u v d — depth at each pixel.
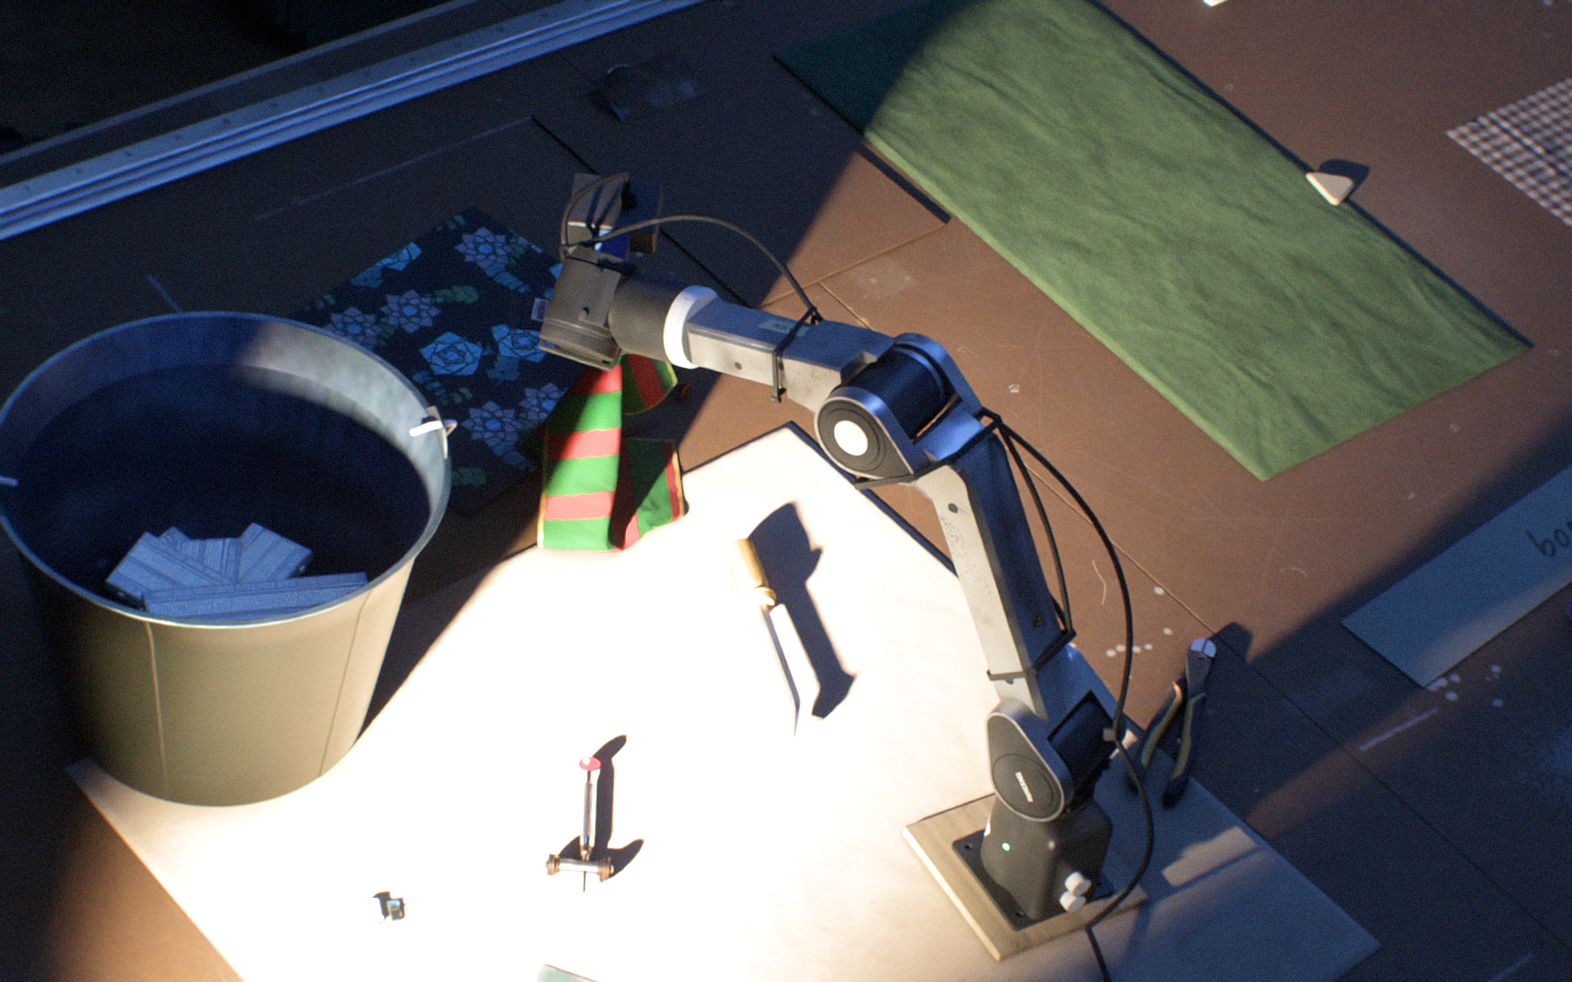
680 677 2.534
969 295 2.923
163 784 2.354
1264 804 2.518
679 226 2.934
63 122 4.380
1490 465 2.848
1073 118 3.135
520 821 2.406
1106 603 2.658
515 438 2.705
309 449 2.457
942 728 2.531
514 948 2.320
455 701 2.484
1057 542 2.703
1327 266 3.019
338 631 2.260
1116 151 3.105
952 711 2.546
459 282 2.840
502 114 3.026
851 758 2.496
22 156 2.893
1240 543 2.732
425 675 2.500
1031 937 2.379
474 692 2.494
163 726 2.296
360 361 2.404
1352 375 2.908
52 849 2.329
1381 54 3.293
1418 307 2.993
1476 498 2.814
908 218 2.987
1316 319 2.960
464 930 2.325
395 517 2.410
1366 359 2.927
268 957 2.284
